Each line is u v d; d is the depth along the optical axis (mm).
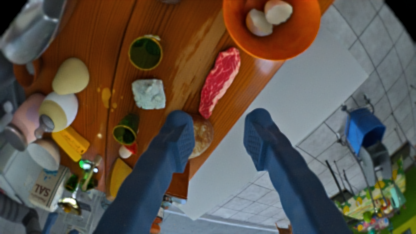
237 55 228
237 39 175
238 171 709
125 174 429
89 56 219
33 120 229
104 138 374
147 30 201
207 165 765
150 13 180
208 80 263
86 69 233
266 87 483
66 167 461
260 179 2154
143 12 177
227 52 225
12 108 870
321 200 61
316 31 147
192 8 179
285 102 482
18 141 205
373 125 925
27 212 424
